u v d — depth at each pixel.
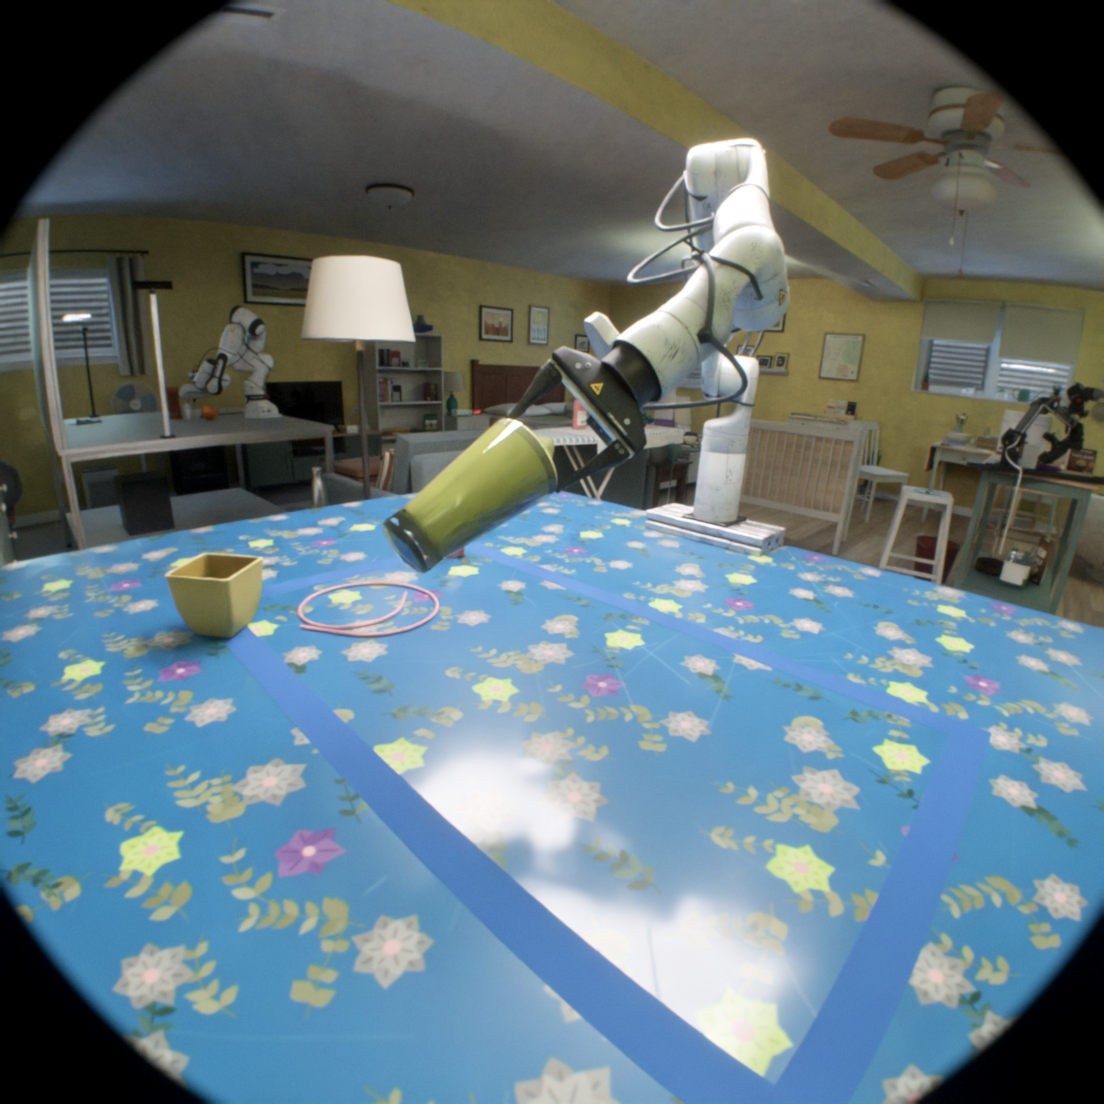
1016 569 2.784
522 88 1.709
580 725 0.559
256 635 0.702
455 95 1.765
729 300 0.531
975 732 0.559
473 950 0.330
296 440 5.355
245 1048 0.256
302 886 0.364
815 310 6.172
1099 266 3.467
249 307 4.711
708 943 0.339
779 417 6.748
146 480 3.023
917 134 1.780
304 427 2.922
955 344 5.415
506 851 0.407
